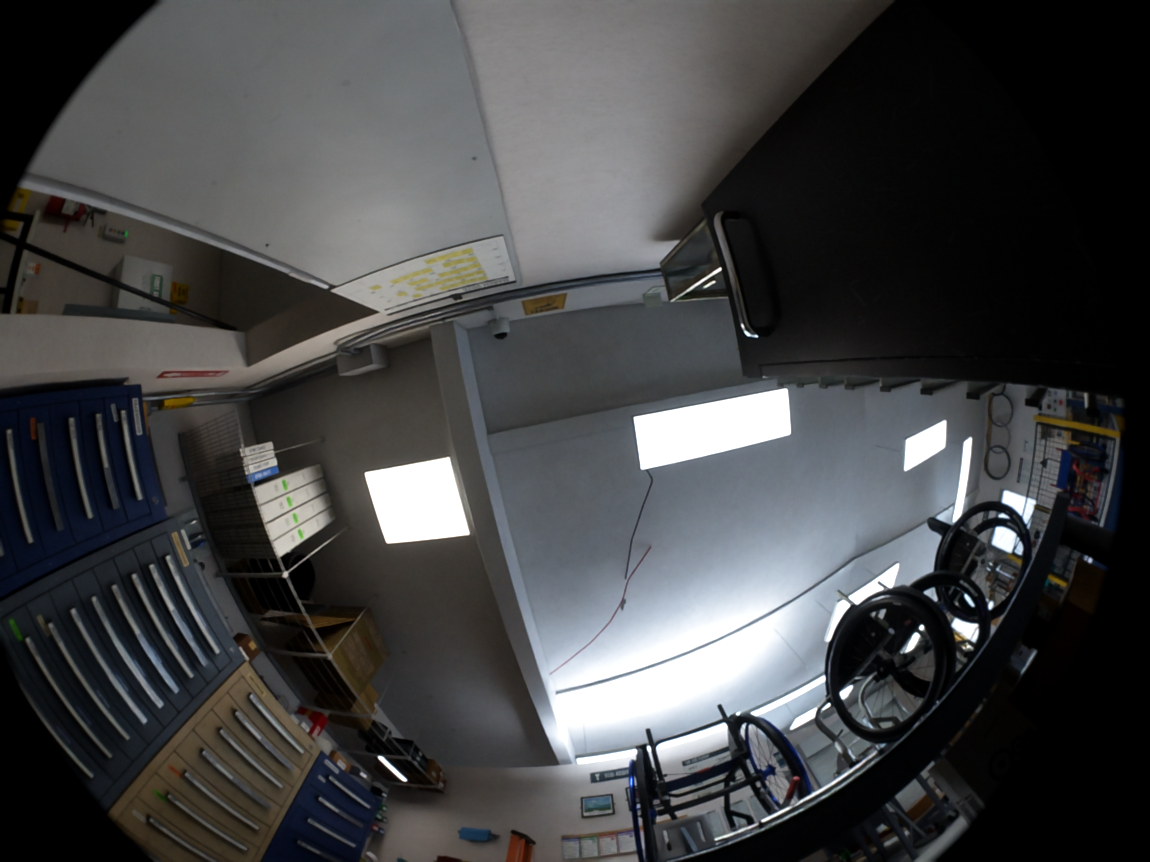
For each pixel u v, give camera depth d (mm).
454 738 2450
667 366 2111
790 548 2474
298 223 450
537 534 2147
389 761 1661
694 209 751
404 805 1568
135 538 517
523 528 2131
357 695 1497
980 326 115
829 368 410
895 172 146
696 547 2314
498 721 2403
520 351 1994
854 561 2659
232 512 1323
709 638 2484
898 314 240
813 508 2457
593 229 864
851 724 467
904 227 177
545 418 2061
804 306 432
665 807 575
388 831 1204
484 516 1784
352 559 2115
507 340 1977
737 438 1951
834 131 197
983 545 567
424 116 308
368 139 317
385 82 219
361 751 1655
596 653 2342
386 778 1744
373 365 1668
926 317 195
